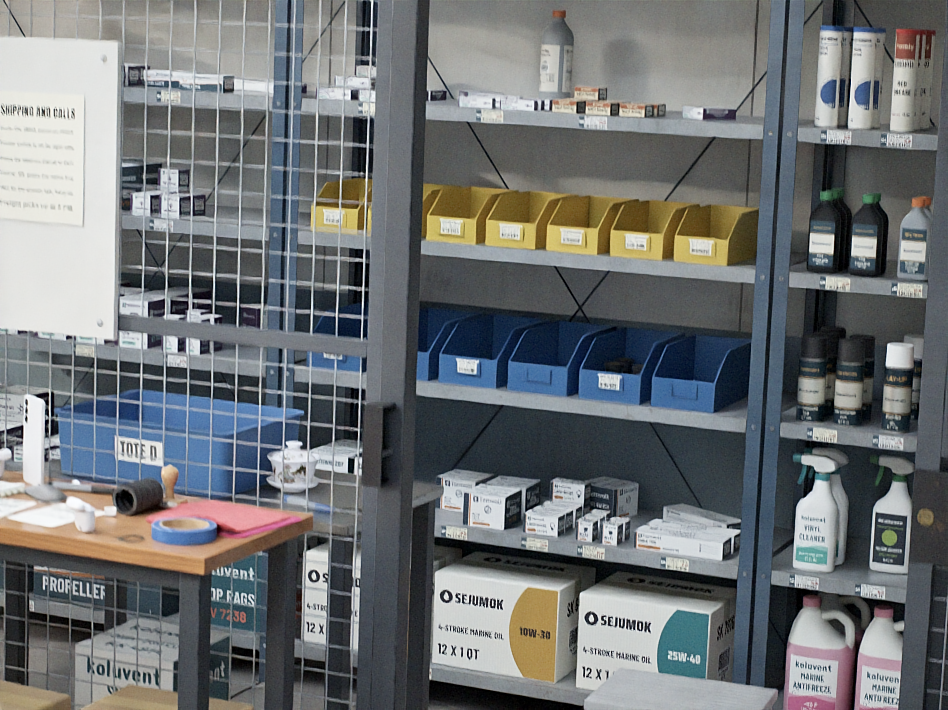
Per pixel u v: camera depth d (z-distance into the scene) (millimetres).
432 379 5741
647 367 5523
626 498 5868
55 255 4199
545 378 5584
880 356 5685
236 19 6320
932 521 3534
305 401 6377
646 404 5503
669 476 5957
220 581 6049
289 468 4337
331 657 4170
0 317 4267
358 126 6153
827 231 5256
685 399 5441
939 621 3602
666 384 5456
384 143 3912
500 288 6093
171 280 6508
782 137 5237
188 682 3741
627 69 5868
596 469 6040
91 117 4129
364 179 6018
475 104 5577
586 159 5946
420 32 3860
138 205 6010
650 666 5569
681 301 5887
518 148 6021
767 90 5237
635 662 5584
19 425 6385
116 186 4128
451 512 5860
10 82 4192
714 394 5411
